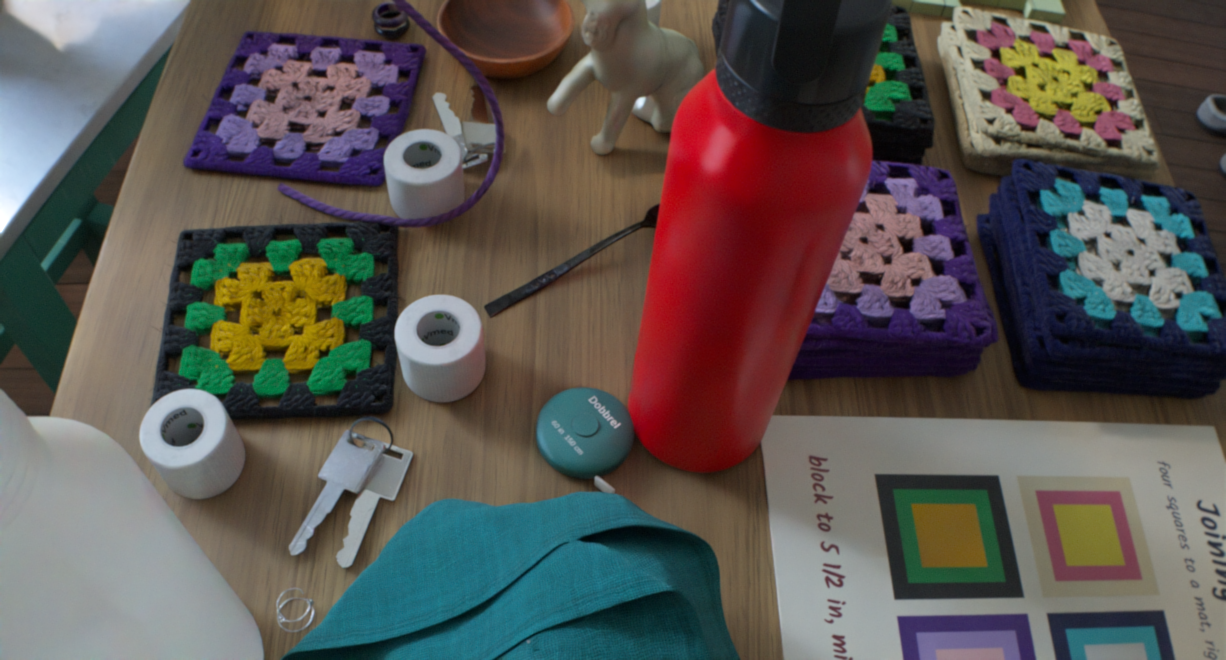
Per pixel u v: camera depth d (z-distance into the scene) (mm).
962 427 495
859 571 459
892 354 490
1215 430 501
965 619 449
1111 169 556
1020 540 468
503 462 480
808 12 250
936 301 483
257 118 570
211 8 627
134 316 514
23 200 629
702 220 328
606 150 565
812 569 459
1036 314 496
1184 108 1730
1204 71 1788
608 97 593
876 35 266
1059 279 491
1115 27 1829
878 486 479
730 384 403
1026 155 550
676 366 406
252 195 552
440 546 435
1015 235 515
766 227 317
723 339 376
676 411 434
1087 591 457
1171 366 481
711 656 373
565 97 538
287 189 548
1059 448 491
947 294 484
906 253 511
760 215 313
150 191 553
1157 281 489
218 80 595
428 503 470
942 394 504
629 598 363
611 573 370
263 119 570
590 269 533
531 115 584
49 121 663
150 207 548
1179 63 1793
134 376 498
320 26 619
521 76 592
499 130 508
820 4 248
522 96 591
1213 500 481
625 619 371
